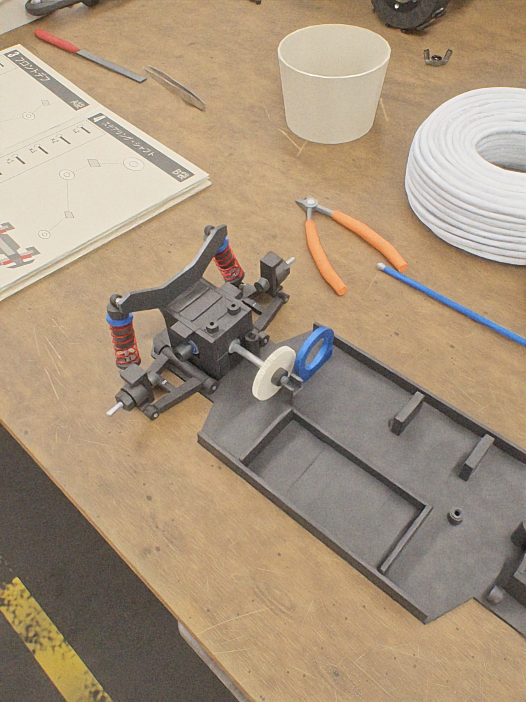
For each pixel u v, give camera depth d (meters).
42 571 1.081
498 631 0.316
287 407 0.401
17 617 1.034
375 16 0.758
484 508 0.355
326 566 0.339
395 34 0.728
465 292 0.465
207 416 0.399
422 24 0.708
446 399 0.406
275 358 0.378
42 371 0.429
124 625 1.021
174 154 0.574
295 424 0.393
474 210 0.455
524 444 0.383
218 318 0.394
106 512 0.363
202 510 0.362
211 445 0.375
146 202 0.528
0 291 0.470
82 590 1.059
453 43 0.710
